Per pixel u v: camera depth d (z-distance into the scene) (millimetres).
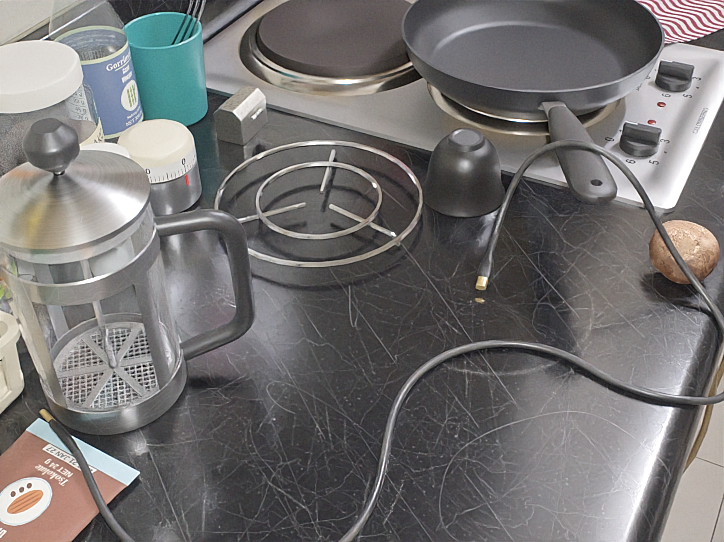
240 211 763
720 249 713
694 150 807
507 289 684
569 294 678
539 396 604
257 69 930
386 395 608
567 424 586
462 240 728
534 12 955
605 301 671
